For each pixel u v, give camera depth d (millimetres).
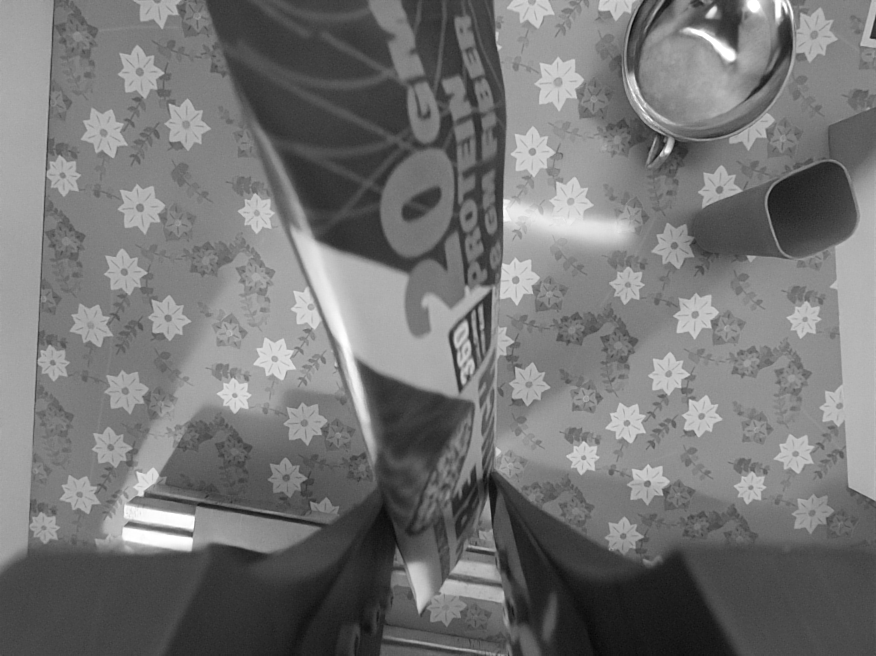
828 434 413
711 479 419
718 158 373
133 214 378
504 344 398
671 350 399
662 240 384
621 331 396
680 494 422
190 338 395
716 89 350
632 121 368
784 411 409
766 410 409
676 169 375
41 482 416
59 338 394
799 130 370
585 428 411
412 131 57
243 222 379
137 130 367
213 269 385
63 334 394
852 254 371
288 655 51
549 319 394
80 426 407
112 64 359
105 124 366
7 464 387
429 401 83
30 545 426
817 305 394
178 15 354
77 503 419
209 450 412
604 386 404
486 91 72
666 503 423
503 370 401
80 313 391
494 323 106
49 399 403
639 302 392
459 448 106
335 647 67
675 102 353
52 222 378
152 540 382
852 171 357
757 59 333
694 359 401
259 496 419
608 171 375
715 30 340
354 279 56
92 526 423
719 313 394
